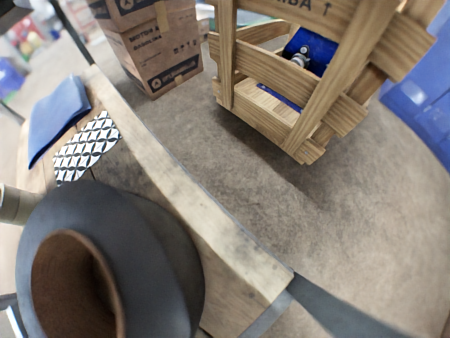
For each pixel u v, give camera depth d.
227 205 0.501
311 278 0.388
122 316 0.105
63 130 0.405
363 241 0.427
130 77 0.759
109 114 0.429
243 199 0.510
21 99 0.960
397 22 0.095
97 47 1.243
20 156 0.359
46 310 0.092
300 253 0.427
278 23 0.520
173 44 0.572
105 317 0.172
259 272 0.250
